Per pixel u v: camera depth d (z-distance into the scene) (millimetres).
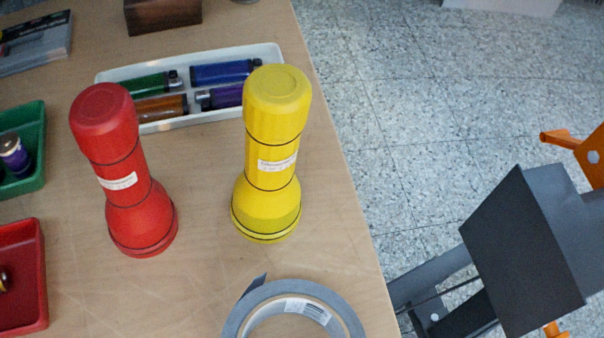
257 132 289
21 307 362
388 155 1535
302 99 270
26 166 387
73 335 367
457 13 1868
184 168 432
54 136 420
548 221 470
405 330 1358
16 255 375
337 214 442
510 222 531
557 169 510
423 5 1844
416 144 1570
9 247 375
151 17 456
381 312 420
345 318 365
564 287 472
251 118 280
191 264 404
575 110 1801
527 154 1653
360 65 1649
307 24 1683
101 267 389
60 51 437
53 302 372
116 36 473
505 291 581
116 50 466
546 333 571
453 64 1740
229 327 348
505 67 1798
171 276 398
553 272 483
